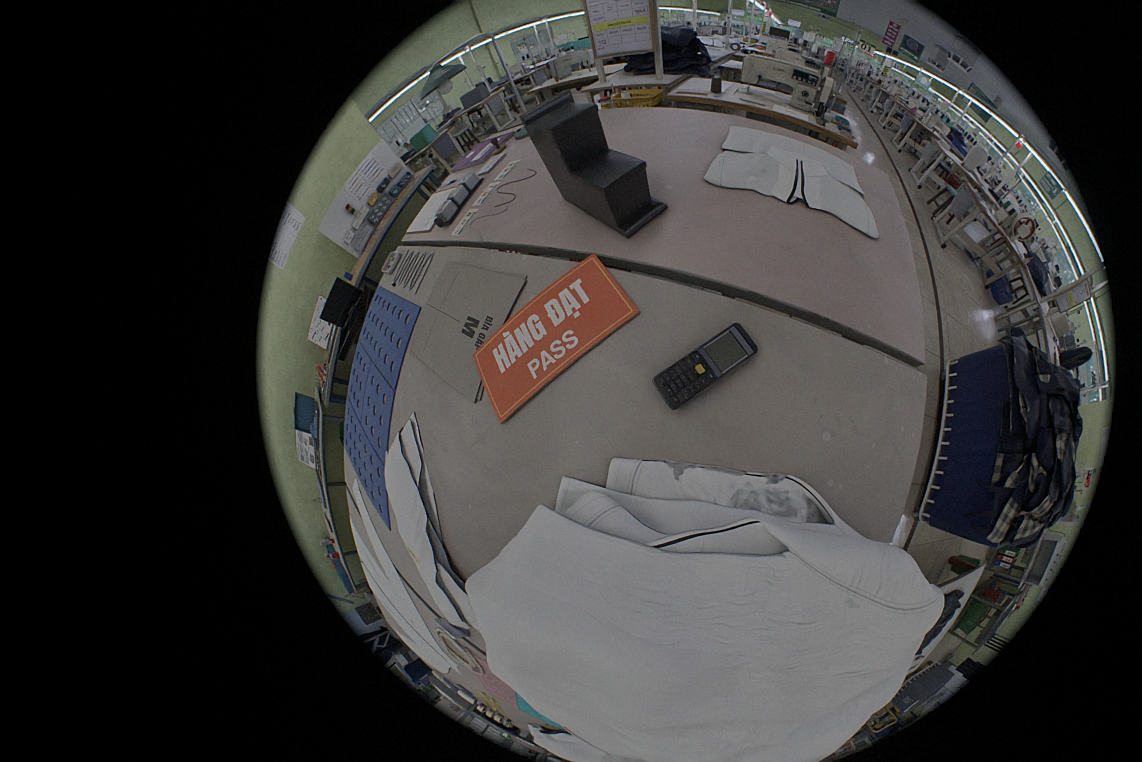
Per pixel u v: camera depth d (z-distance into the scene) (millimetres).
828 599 124
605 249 392
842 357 350
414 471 275
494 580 147
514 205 435
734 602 146
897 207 449
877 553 130
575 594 151
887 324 364
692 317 362
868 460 312
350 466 254
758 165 418
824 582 136
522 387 330
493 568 168
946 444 917
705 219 406
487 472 305
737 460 318
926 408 1175
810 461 316
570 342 347
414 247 436
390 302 385
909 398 333
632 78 933
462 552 259
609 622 124
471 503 289
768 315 364
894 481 301
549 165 315
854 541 156
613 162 300
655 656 99
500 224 421
